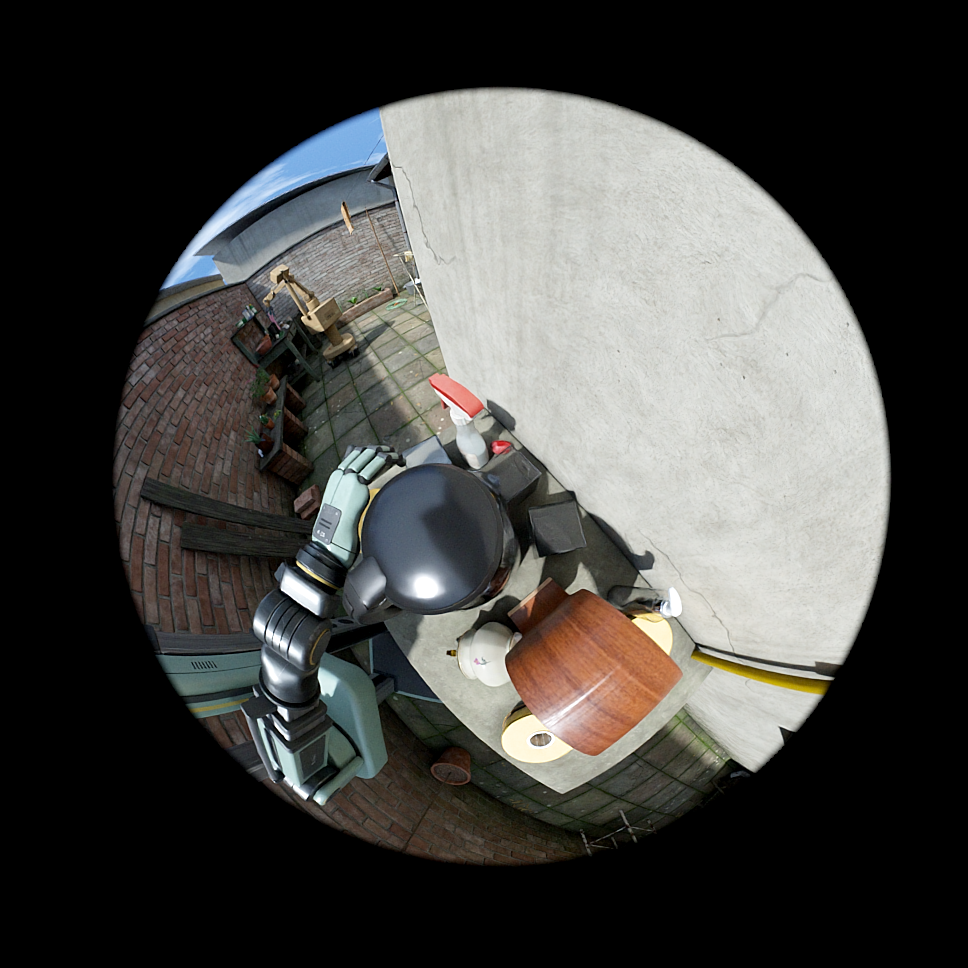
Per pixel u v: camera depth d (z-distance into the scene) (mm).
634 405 176
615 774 415
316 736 78
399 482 170
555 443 353
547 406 304
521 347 259
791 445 57
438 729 718
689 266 58
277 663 88
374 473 222
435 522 150
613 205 56
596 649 115
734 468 111
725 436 108
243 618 397
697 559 194
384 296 2885
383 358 2065
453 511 154
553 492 418
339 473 205
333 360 2055
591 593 160
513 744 188
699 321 79
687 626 270
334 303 1550
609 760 160
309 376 2199
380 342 2253
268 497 1032
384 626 742
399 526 149
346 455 245
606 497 316
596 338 162
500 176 72
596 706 87
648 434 181
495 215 117
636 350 137
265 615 96
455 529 148
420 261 270
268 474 1128
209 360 535
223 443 690
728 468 117
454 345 424
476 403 271
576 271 124
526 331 229
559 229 99
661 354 121
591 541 375
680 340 100
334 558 171
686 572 223
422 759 515
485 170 69
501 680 214
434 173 85
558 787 135
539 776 160
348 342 1955
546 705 96
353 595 136
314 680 112
